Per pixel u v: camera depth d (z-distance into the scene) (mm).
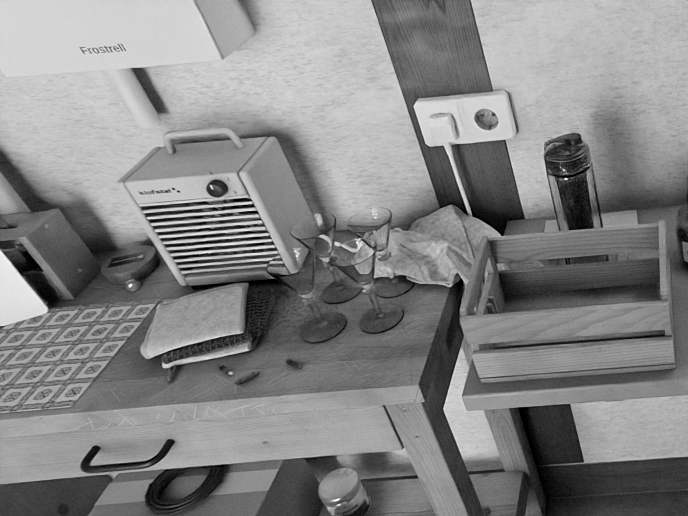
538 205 1328
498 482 1666
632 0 1107
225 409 1052
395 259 1224
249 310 1165
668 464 1769
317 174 1291
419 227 1262
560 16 1122
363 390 1030
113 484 1530
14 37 1036
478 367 1005
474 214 1338
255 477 1501
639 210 1325
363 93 1199
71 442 1131
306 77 1184
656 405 1646
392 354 1079
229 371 1076
